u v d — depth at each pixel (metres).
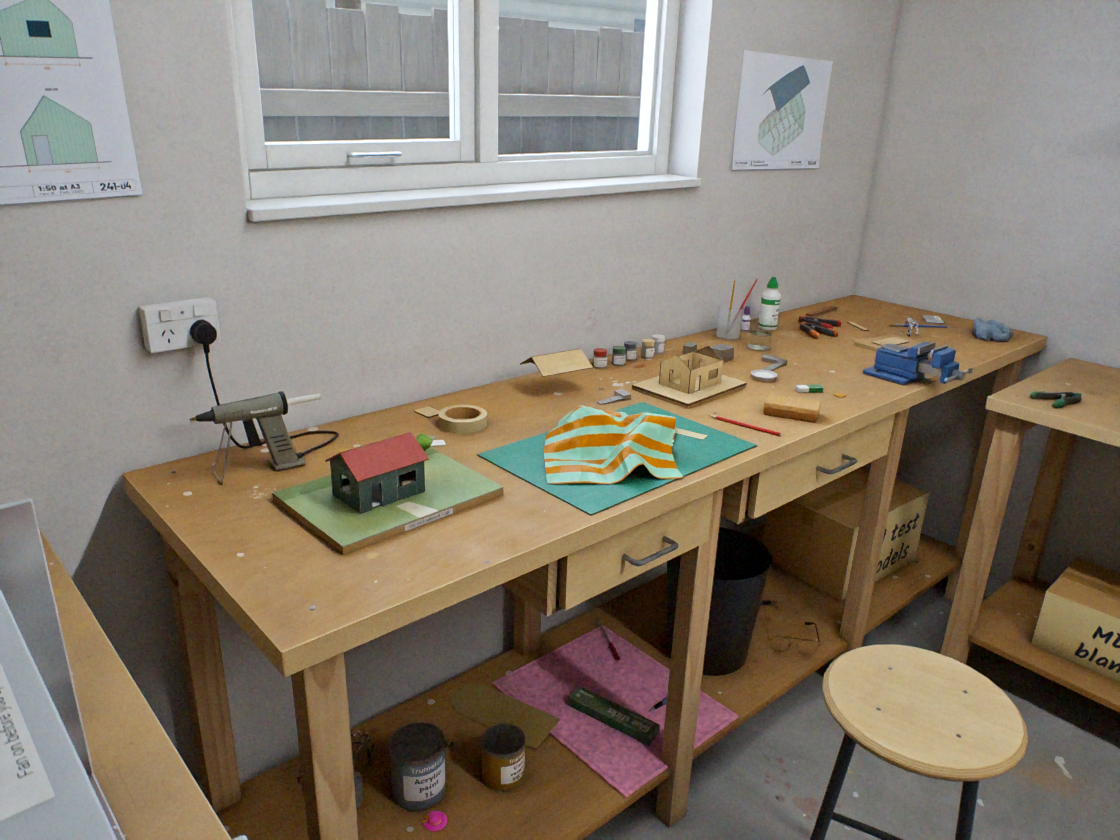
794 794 1.992
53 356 1.332
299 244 1.545
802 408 1.756
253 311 1.526
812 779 2.037
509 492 1.416
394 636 1.988
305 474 1.456
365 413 1.749
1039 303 2.485
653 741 1.911
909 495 2.589
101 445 1.421
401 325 1.743
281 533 1.267
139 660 1.582
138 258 1.372
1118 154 2.256
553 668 2.139
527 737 1.911
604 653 2.201
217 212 1.432
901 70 2.634
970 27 2.458
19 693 0.520
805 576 2.556
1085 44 2.256
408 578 1.163
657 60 2.154
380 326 1.710
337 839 1.215
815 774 2.053
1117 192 2.277
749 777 2.037
